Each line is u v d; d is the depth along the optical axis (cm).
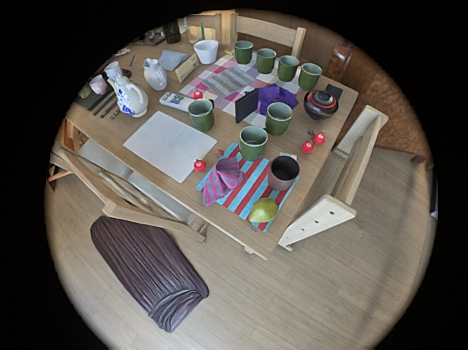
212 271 115.3
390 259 115.3
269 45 179.6
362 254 117.3
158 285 111.2
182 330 102.7
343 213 43.1
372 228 123.6
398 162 143.7
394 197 131.9
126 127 63.2
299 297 109.0
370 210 128.4
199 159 57.1
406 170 140.9
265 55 69.8
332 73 115.8
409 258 114.7
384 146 131.4
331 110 55.8
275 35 77.2
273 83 68.1
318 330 101.6
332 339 99.2
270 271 114.9
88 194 135.7
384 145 130.4
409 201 130.6
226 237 122.9
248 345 99.6
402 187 135.0
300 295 109.4
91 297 107.9
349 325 101.7
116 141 61.0
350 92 69.2
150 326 103.0
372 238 121.0
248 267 116.0
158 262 116.1
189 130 61.4
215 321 104.7
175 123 62.7
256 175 55.0
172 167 56.2
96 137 62.2
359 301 106.7
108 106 68.2
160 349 98.1
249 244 47.9
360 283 110.7
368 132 55.8
